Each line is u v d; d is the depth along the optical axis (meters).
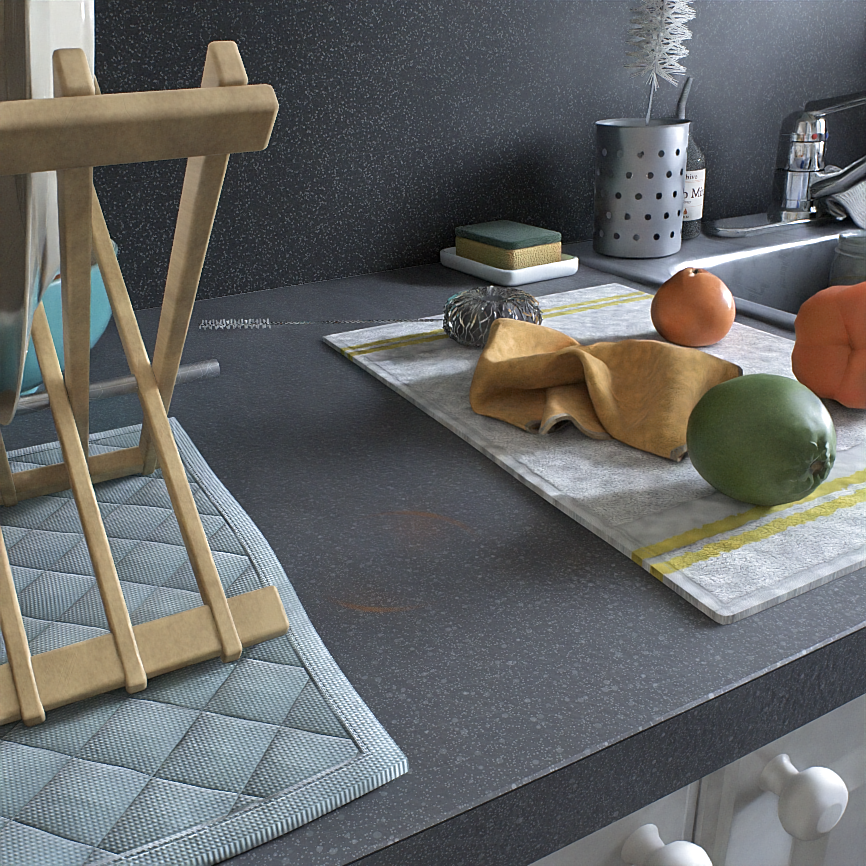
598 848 0.344
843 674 0.350
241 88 0.203
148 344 0.703
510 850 0.287
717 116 1.033
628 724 0.300
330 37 0.795
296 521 0.435
